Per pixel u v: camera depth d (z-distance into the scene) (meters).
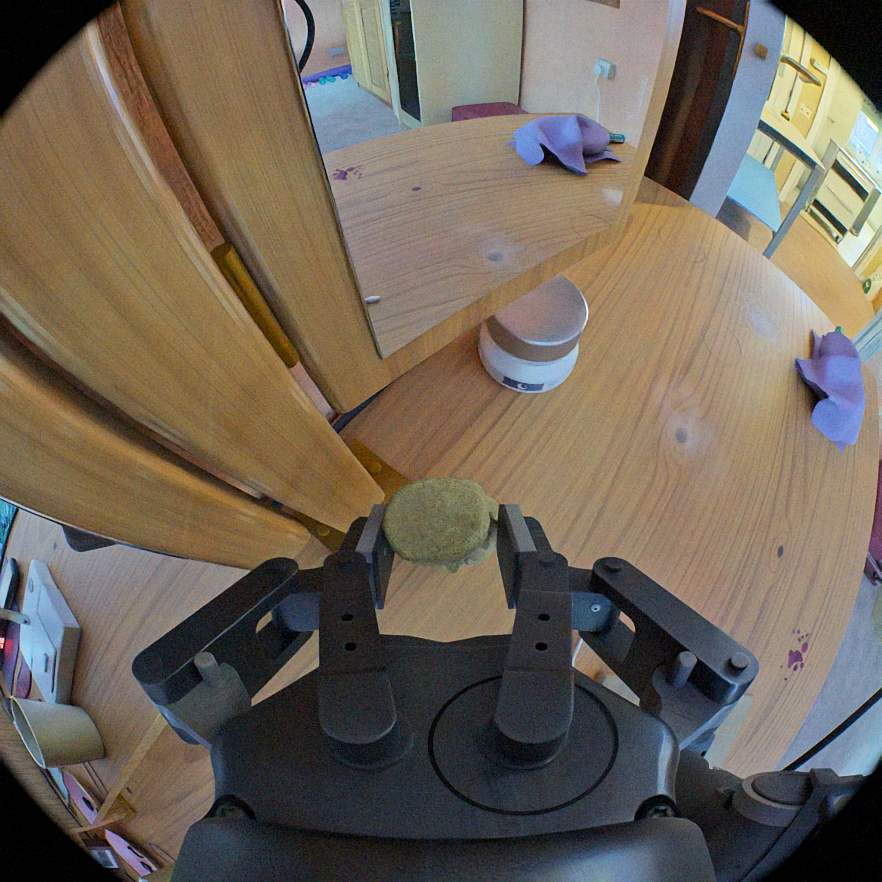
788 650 0.164
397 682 0.063
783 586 0.183
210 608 0.076
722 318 0.263
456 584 0.205
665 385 0.242
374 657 0.062
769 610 0.179
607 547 0.207
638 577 0.090
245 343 0.071
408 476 0.228
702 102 0.568
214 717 0.052
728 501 0.210
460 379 0.248
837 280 1.299
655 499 0.215
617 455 0.226
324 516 0.160
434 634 0.195
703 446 0.225
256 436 0.091
